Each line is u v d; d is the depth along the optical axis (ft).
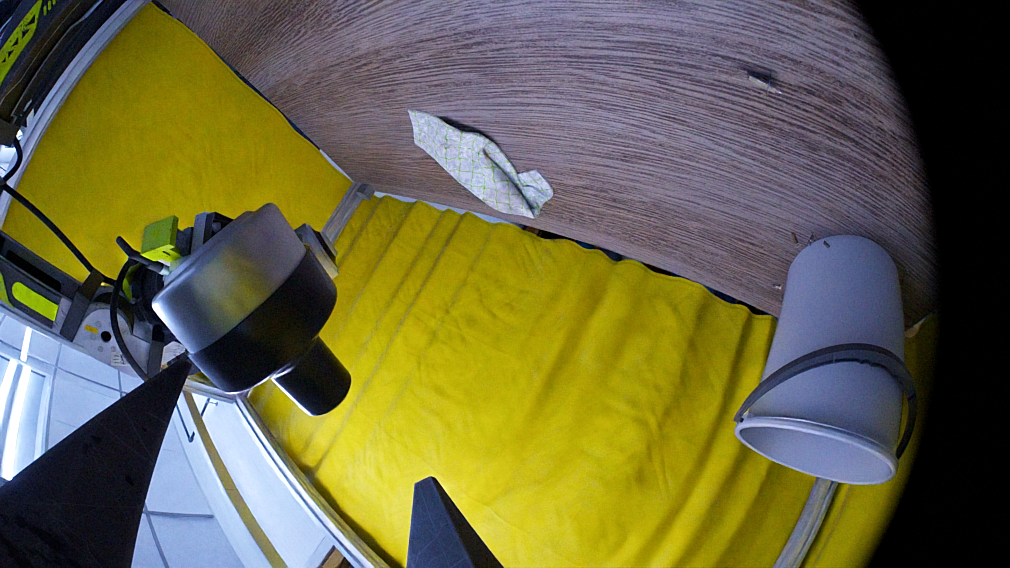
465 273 2.490
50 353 4.826
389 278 2.823
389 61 1.405
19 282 0.475
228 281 0.173
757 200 0.753
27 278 0.497
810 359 0.449
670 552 0.989
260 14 1.341
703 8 0.388
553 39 0.850
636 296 1.711
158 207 2.157
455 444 1.962
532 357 1.960
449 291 2.495
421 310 2.498
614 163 1.222
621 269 1.833
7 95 0.300
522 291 2.206
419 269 2.694
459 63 1.211
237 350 0.182
